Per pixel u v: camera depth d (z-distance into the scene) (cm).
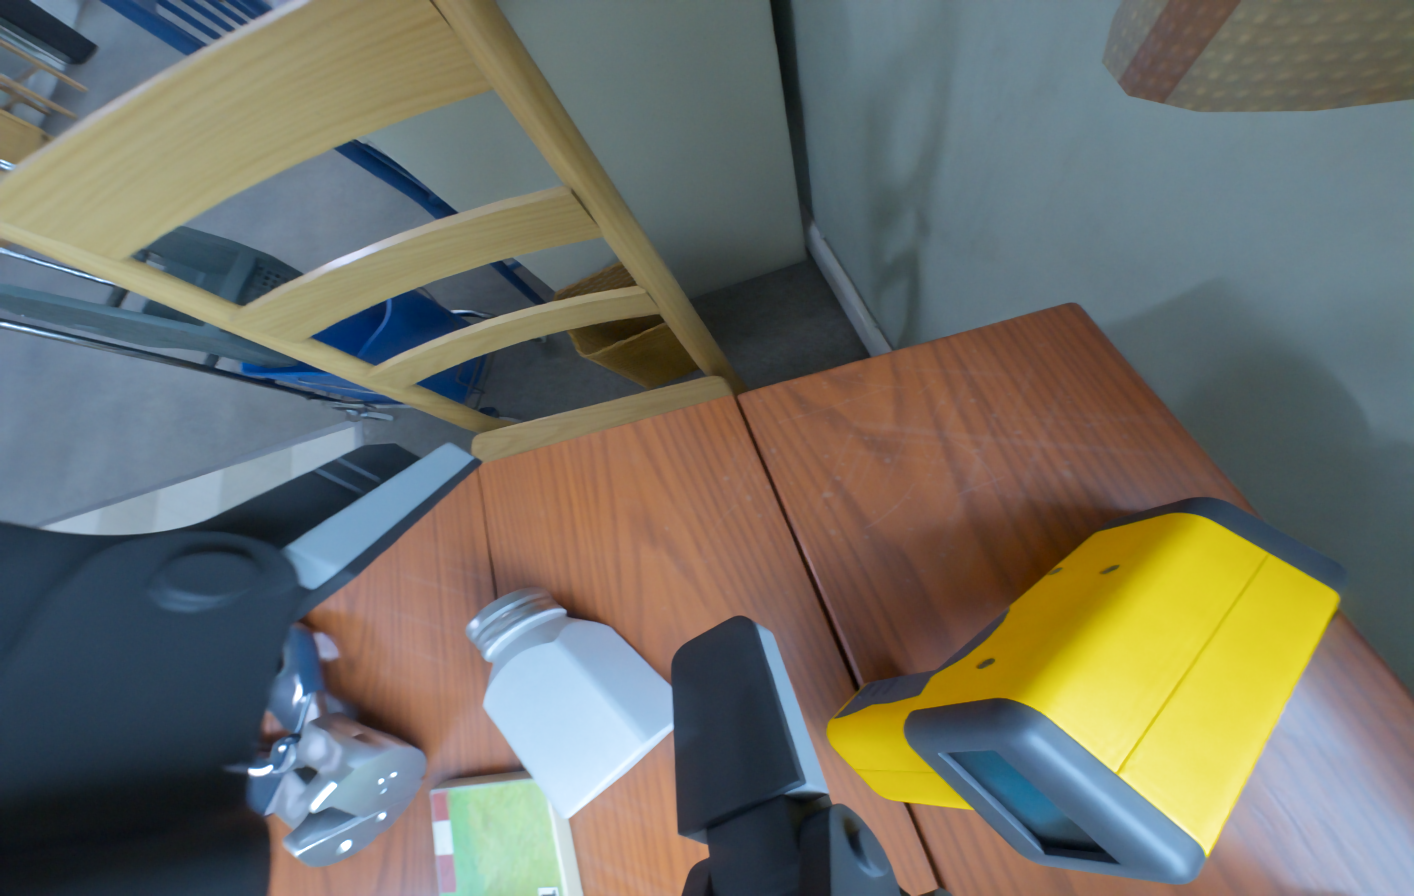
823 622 19.6
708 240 96.4
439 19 23.2
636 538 23.3
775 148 77.2
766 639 9.0
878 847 5.7
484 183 73.1
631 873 18.9
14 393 215.4
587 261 95.6
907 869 16.4
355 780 19.9
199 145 29.0
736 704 7.8
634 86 62.9
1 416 212.2
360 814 20.3
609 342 109.0
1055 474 18.8
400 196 169.8
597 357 87.5
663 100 65.6
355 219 174.1
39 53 358.6
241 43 24.1
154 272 36.6
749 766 6.8
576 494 25.1
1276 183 18.8
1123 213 26.2
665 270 42.1
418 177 69.9
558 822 19.6
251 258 84.0
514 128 65.4
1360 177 16.4
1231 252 21.6
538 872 19.0
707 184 81.9
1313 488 22.9
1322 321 19.4
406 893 21.4
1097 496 18.1
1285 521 25.2
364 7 22.7
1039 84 27.7
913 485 20.2
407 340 92.6
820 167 77.0
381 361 90.3
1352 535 22.2
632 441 25.1
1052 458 19.0
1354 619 24.0
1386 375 18.2
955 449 20.2
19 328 73.1
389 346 90.1
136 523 157.0
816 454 21.9
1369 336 18.2
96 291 222.7
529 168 72.0
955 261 47.4
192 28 301.6
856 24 44.9
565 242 38.2
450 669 24.2
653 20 55.8
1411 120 14.7
